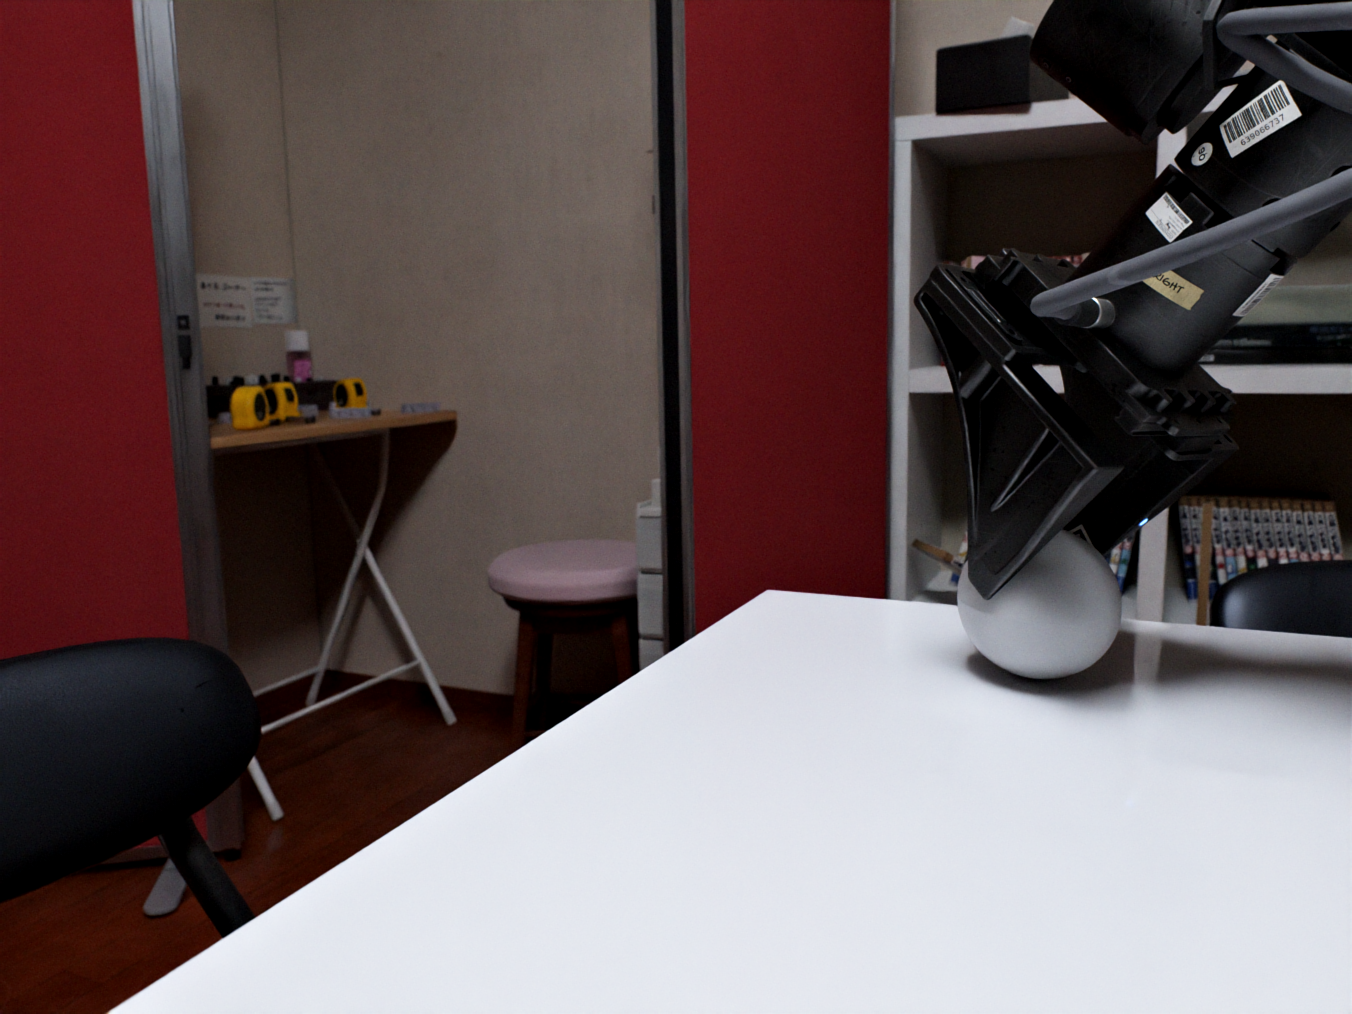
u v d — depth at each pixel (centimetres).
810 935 25.5
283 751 224.9
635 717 40.6
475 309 232.3
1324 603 70.3
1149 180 173.1
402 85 231.7
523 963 24.6
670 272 113.8
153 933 155.3
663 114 111.6
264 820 192.0
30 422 160.7
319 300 249.9
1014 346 38.2
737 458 125.4
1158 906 26.5
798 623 53.6
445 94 227.5
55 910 162.2
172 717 57.8
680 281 113.1
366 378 247.5
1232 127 35.2
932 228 176.0
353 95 237.4
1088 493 37.6
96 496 164.2
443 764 216.3
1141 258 32.4
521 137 221.4
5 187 155.5
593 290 219.6
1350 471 167.3
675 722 40.0
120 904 163.6
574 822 31.8
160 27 157.2
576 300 221.6
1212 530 166.1
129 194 159.2
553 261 222.5
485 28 221.2
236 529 239.8
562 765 36.1
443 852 30.0
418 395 242.0
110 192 158.6
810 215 136.6
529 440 231.4
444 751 223.2
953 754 36.4
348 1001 23.3
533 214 222.9
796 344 135.8
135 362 162.6
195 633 170.0
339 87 238.7
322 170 244.0
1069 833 30.4
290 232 250.4
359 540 238.6
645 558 181.9
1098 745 36.9
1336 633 69.4
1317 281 165.4
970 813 31.8
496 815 32.4
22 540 162.8
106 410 162.7
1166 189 37.2
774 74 126.5
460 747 225.3
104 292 160.3
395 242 238.5
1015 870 28.4
